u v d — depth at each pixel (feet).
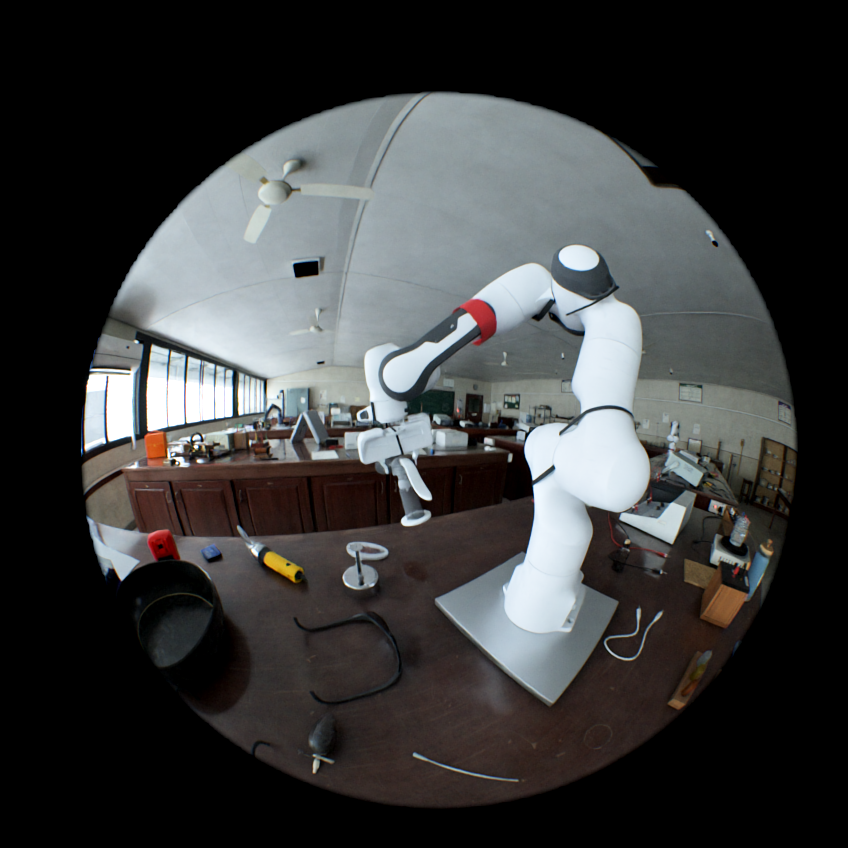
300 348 15.852
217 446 4.961
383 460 1.872
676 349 8.337
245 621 0.877
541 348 15.927
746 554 0.731
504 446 11.065
